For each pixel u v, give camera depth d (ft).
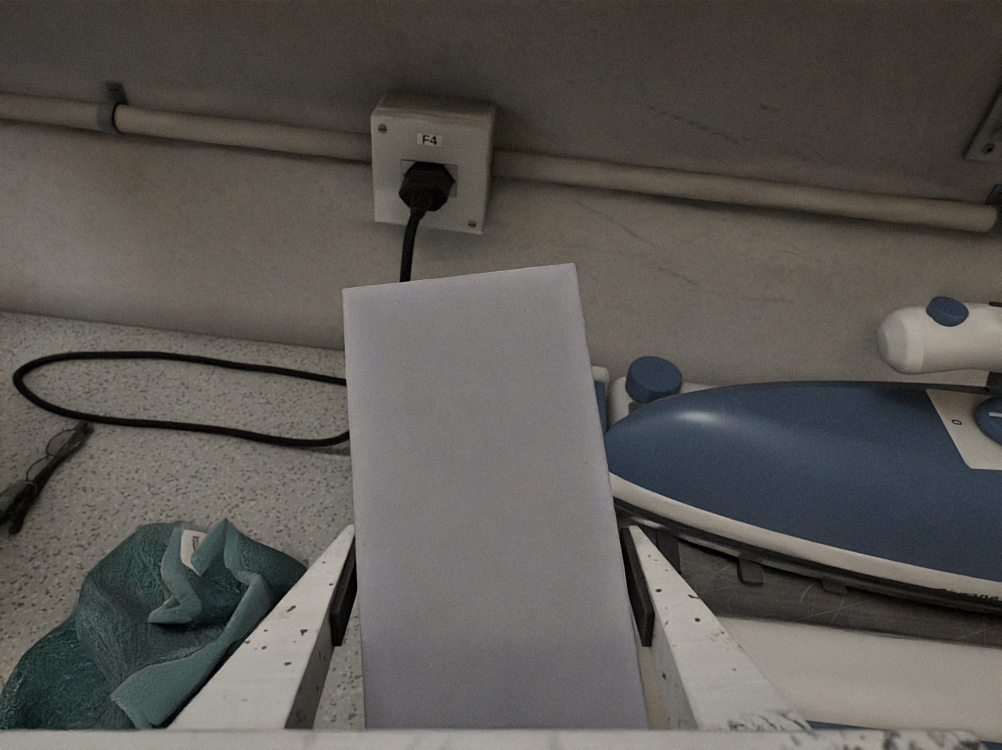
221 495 1.794
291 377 2.139
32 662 1.355
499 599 0.505
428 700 0.486
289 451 1.922
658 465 1.194
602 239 1.921
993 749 1.102
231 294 2.148
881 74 1.581
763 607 1.173
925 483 1.093
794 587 1.208
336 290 2.101
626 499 1.253
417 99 1.642
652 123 1.698
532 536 0.518
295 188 1.882
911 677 1.117
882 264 1.908
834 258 1.908
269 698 0.392
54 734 0.279
